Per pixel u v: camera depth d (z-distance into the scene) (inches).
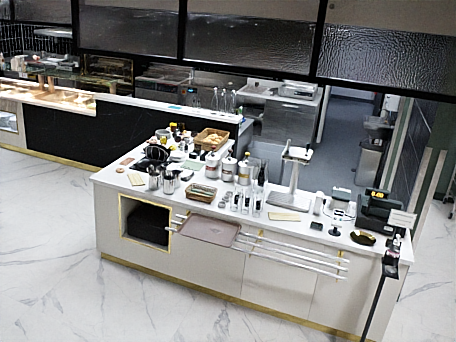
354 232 113.23
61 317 123.33
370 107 390.46
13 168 221.20
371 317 105.17
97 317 124.40
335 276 99.93
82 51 121.50
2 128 243.85
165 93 289.51
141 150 163.86
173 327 122.49
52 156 231.79
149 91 294.32
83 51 121.35
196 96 283.71
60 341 114.63
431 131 114.68
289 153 123.33
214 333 121.07
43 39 355.12
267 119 268.08
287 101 257.34
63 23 196.83
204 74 303.53
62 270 144.28
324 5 90.38
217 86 280.94
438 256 162.96
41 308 126.22
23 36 363.40
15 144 241.25
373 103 401.44
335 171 240.50
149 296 134.65
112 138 209.08
